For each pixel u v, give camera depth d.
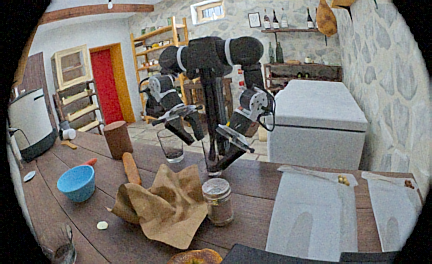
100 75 3.556
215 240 0.332
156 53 3.479
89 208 0.422
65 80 2.452
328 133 0.856
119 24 3.275
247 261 0.189
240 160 0.589
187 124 3.519
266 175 0.503
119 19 3.235
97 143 0.871
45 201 0.427
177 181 0.479
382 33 0.561
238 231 0.346
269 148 1.044
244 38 0.586
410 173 0.342
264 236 0.325
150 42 3.433
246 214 0.387
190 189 0.442
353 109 0.890
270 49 2.584
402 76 0.444
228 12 2.584
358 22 0.940
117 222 0.381
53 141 0.948
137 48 3.639
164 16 3.057
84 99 2.905
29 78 1.659
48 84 2.147
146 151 0.722
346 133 0.810
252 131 2.799
